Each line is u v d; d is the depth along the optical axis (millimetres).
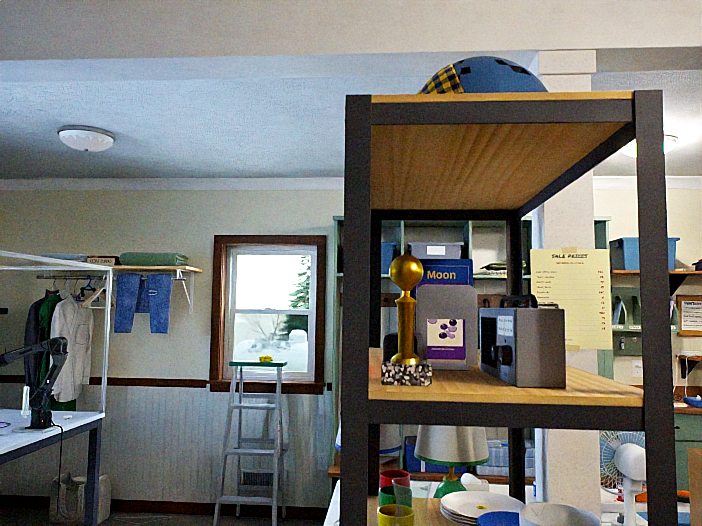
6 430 2694
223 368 4258
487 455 1864
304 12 1713
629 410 762
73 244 4328
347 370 793
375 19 1694
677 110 2691
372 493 1645
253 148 3431
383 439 1852
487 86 914
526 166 1180
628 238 3727
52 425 2747
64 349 2802
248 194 4259
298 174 4083
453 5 1679
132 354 4218
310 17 1710
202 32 1732
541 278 1604
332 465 3712
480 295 4017
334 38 1698
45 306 3770
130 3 1758
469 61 955
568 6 1653
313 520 3995
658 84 2388
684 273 3671
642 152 788
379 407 787
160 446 4143
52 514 3891
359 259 805
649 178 785
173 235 4275
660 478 750
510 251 1676
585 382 916
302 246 4295
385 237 4133
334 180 4172
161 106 2732
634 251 3734
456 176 1276
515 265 1671
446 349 1307
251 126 3014
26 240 4360
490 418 775
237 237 4218
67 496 3927
